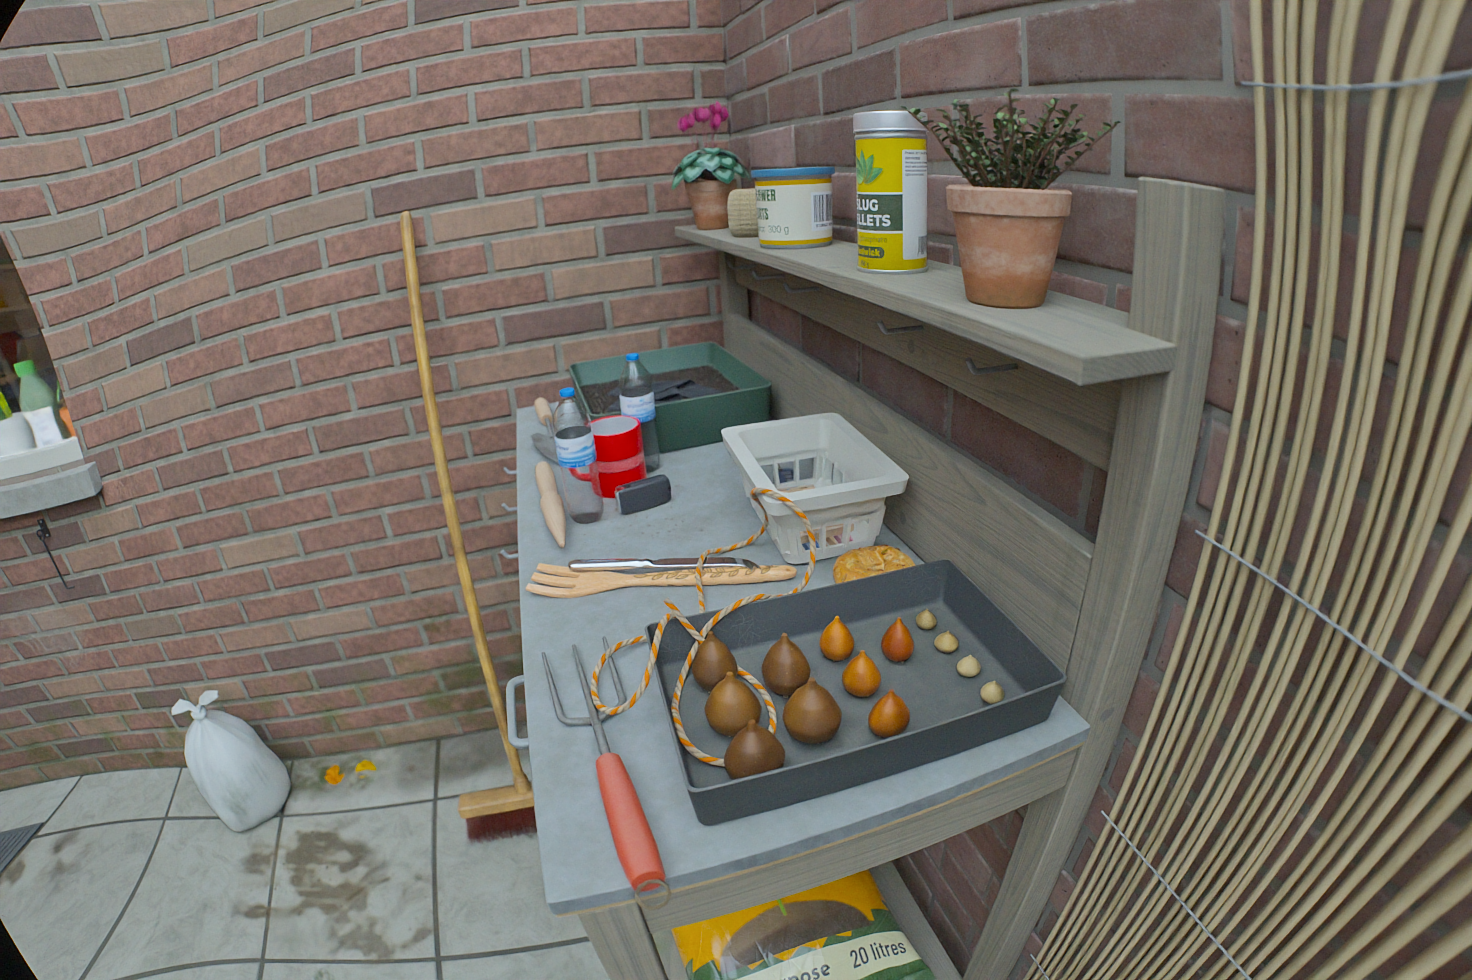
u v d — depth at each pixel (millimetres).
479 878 1278
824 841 459
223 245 1064
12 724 1196
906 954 814
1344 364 286
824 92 878
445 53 1080
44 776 1279
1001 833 772
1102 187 469
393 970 1027
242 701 1439
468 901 1220
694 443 1102
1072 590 523
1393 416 257
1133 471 438
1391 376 268
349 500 1360
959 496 670
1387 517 272
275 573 1359
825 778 469
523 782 1366
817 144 937
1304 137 267
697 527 869
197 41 860
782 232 834
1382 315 252
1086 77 444
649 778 508
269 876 1177
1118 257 470
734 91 1226
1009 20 504
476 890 1248
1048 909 681
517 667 1652
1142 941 510
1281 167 293
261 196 1060
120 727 1319
